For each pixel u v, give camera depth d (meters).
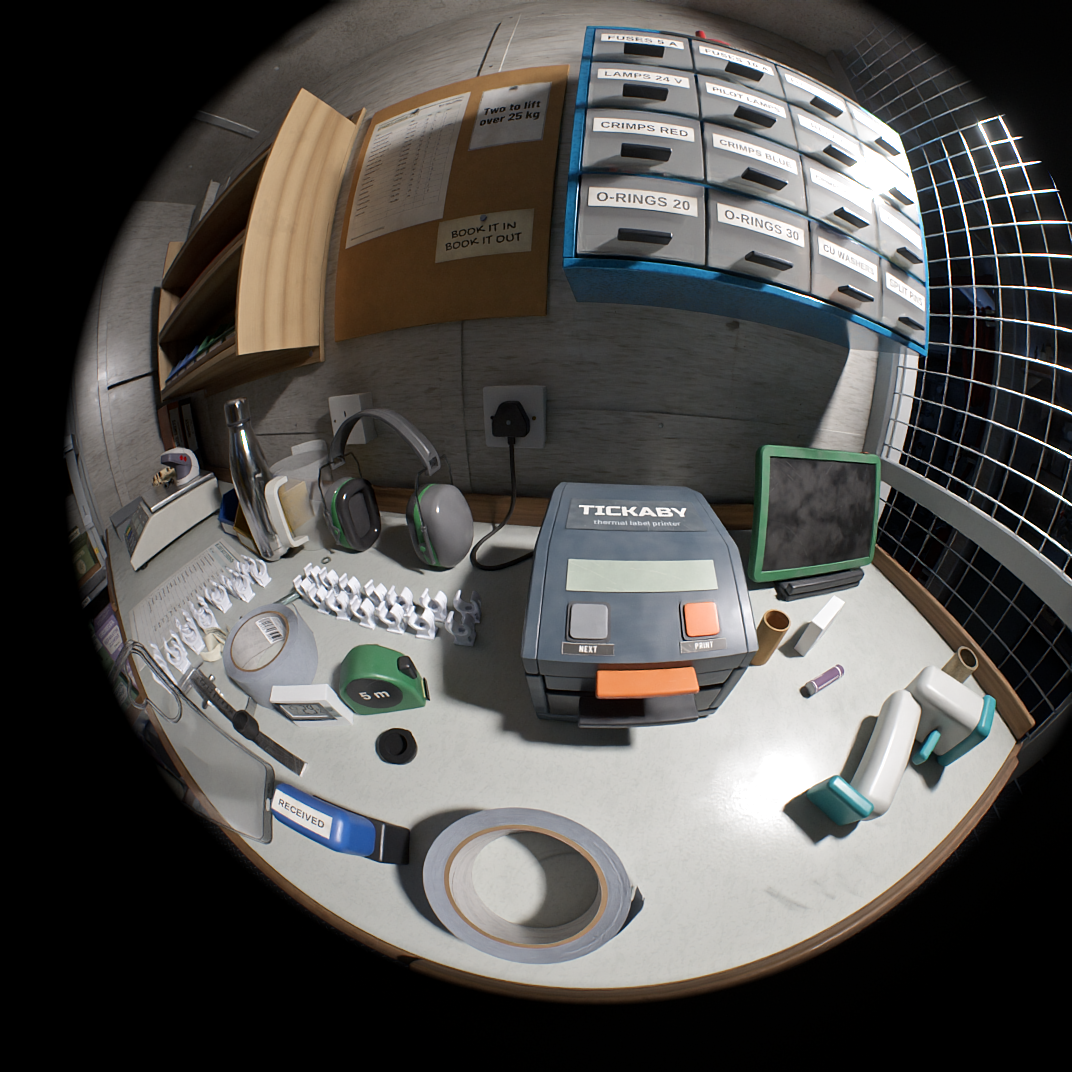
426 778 0.114
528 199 0.303
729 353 0.394
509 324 0.382
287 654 0.132
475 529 0.449
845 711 0.153
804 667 0.215
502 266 0.341
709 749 0.156
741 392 0.414
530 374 0.408
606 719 0.145
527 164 0.280
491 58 0.165
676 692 0.133
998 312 0.310
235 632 0.114
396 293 0.344
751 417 0.428
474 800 0.108
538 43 0.155
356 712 0.138
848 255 0.190
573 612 0.165
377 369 0.396
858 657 0.205
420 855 0.052
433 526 0.307
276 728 0.084
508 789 0.123
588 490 0.283
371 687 0.140
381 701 0.147
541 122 0.247
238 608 0.168
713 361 0.399
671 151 0.155
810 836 0.058
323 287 0.325
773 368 0.399
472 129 0.242
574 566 0.188
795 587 0.300
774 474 0.329
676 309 0.374
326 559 0.316
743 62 0.094
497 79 0.193
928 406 1.933
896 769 0.060
